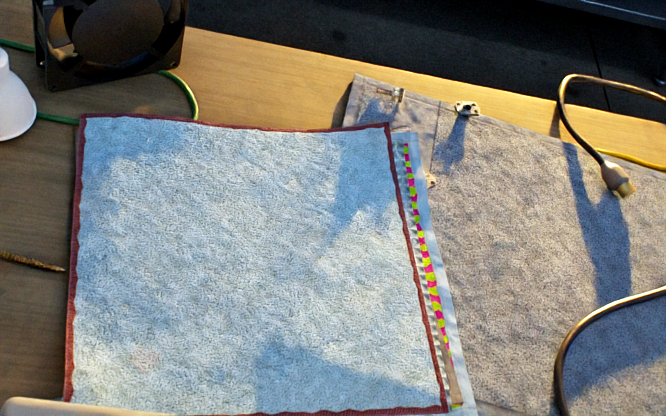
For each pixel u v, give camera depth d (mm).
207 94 557
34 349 420
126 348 423
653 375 504
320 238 491
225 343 439
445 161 569
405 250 502
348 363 445
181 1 516
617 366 501
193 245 471
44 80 528
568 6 1856
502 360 483
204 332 439
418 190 536
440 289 499
